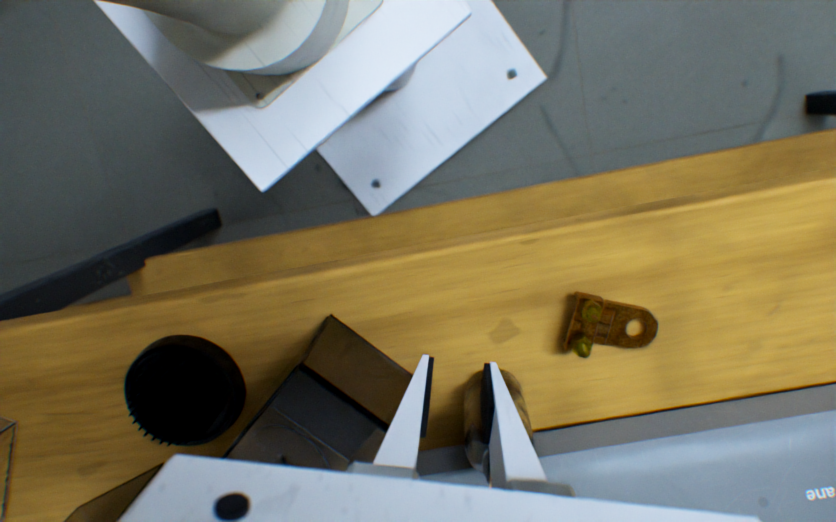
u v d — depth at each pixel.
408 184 1.234
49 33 1.187
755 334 0.385
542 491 0.136
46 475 0.422
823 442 0.350
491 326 0.387
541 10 1.157
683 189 0.918
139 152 1.242
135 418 0.395
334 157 1.223
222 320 0.390
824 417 0.353
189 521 0.102
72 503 0.428
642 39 1.167
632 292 0.379
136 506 0.104
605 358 0.391
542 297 0.381
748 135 1.208
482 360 0.393
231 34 0.377
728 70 1.178
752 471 0.350
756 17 1.152
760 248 0.370
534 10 1.157
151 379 0.375
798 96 1.187
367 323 0.388
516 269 0.377
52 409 0.409
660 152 1.220
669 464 0.356
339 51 0.456
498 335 0.389
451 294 0.382
